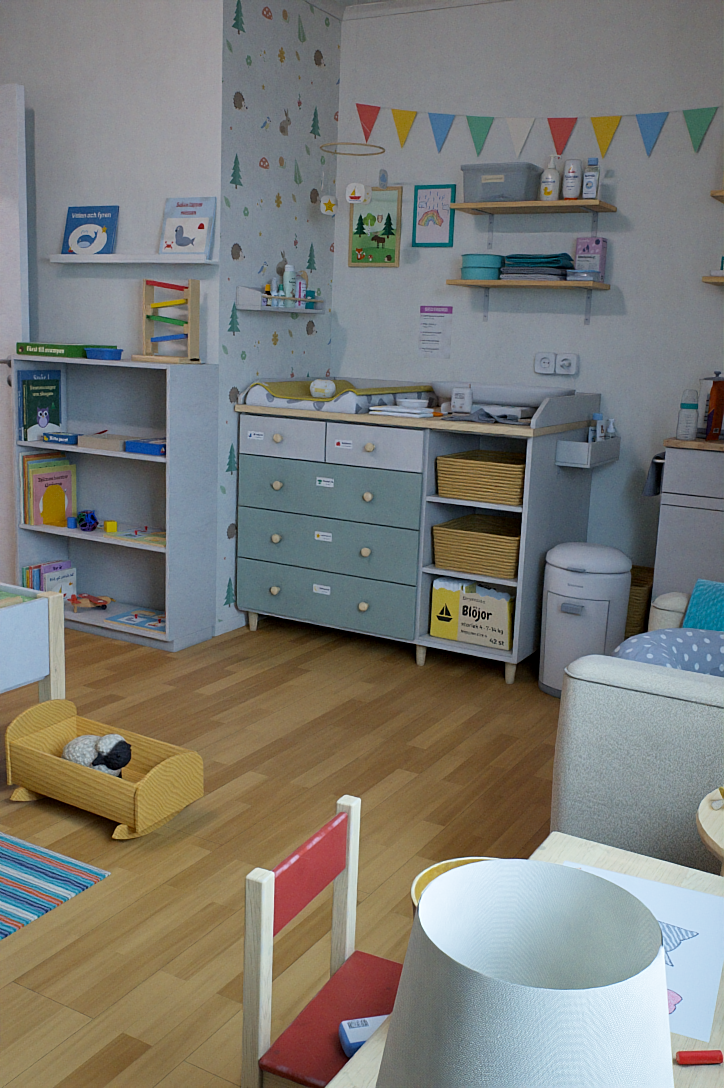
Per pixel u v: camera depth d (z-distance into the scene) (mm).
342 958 1542
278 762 2953
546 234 4062
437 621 3808
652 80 3788
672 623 2481
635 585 4035
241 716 3292
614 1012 550
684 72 3731
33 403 4100
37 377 4132
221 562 4115
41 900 2190
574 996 544
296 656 3921
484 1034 553
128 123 3973
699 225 3783
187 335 3841
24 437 4104
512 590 3802
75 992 1903
